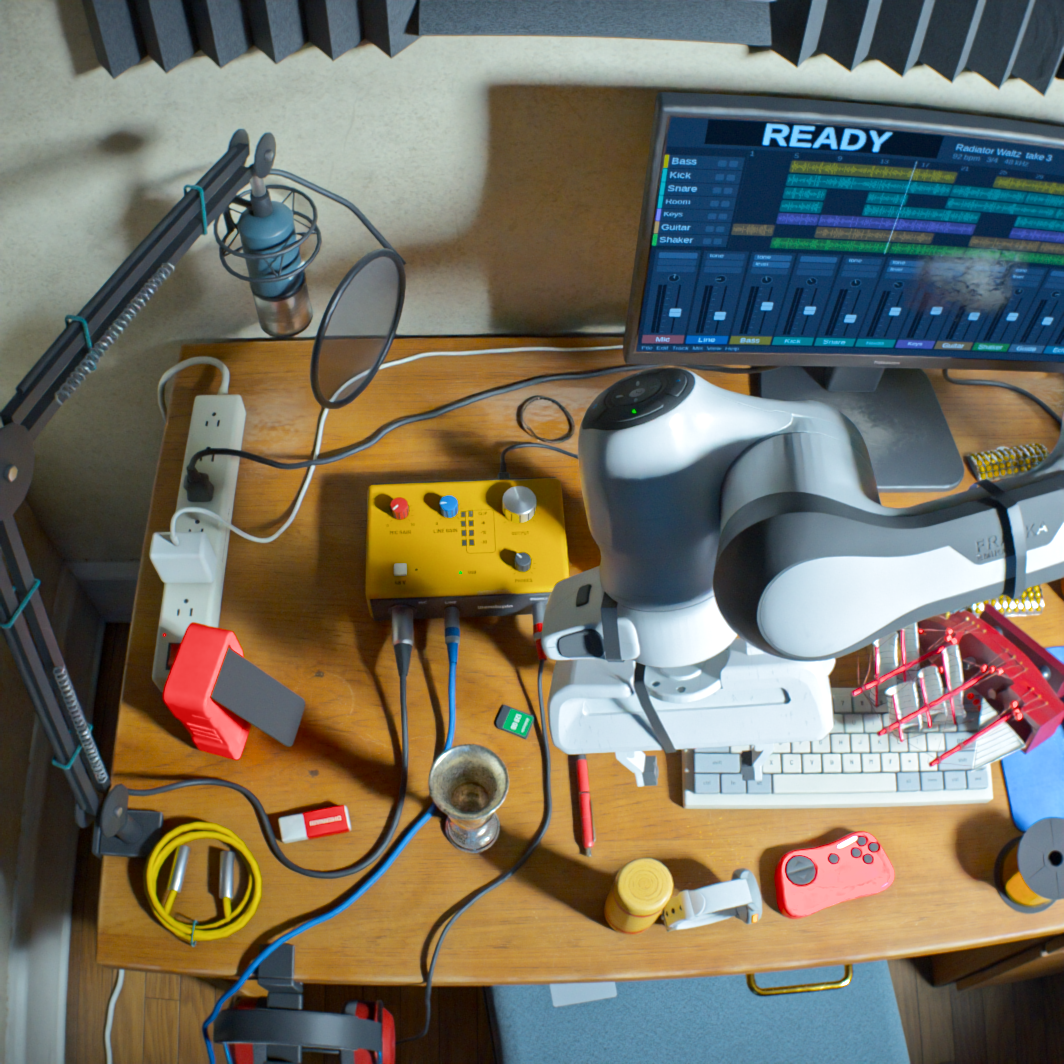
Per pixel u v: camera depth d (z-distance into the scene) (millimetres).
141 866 935
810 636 574
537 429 1198
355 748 1004
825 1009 1131
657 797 987
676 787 992
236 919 909
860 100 1001
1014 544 556
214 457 1124
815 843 964
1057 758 1002
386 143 1044
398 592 1033
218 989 1552
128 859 938
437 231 1149
